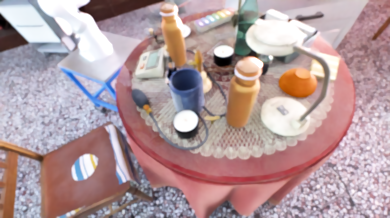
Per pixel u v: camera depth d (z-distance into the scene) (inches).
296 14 44.42
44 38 74.48
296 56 26.91
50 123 61.93
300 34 16.94
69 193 30.00
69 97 68.18
